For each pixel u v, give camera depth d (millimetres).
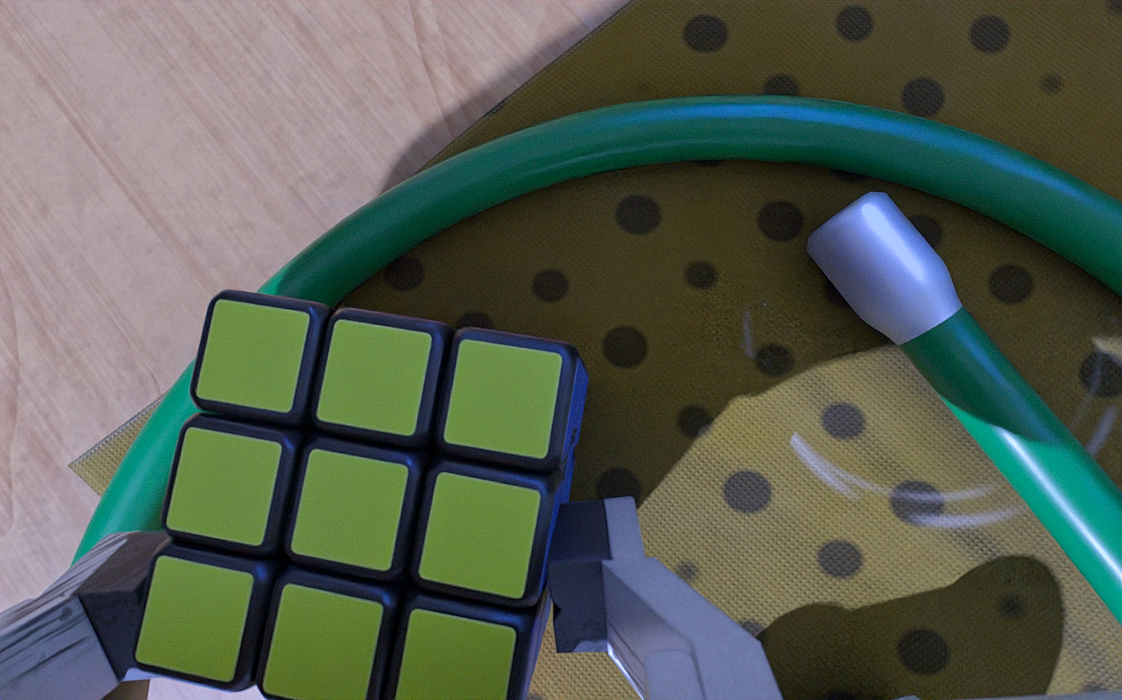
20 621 82
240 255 151
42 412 150
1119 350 132
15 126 159
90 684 89
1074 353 132
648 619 76
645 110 131
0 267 155
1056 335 133
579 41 149
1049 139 138
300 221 150
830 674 129
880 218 119
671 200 143
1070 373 132
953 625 129
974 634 128
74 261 154
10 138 159
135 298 152
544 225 145
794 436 135
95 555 95
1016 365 133
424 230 136
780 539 133
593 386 140
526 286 144
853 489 133
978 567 129
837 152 130
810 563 132
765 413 136
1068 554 113
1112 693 52
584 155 133
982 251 136
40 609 84
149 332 150
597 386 140
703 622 71
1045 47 140
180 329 150
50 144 158
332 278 134
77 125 158
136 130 156
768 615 132
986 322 135
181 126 156
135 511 131
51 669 85
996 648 127
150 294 151
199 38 158
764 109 129
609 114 132
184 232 152
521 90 148
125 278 152
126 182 155
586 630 90
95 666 90
